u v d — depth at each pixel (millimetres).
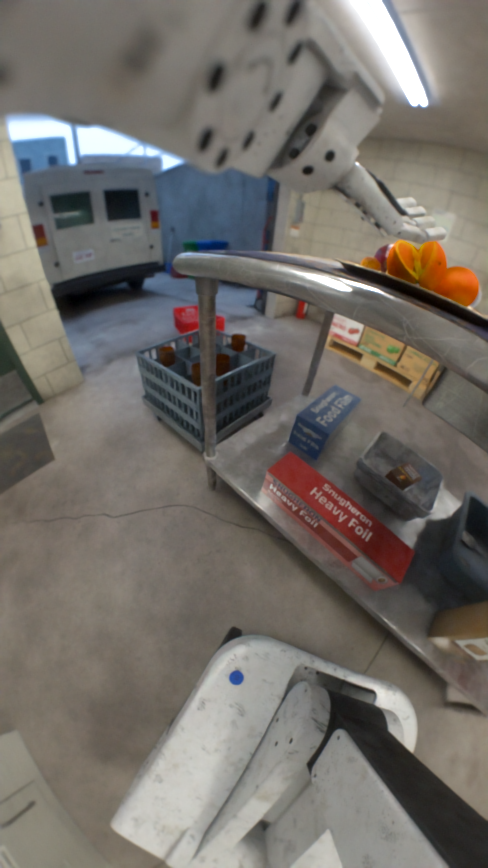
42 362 1290
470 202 833
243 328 2361
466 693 351
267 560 871
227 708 320
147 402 1211
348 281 209
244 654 386
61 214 1777
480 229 921
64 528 897
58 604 701
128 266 2825
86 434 1259
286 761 199
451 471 1202
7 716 406
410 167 947
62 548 841
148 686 573
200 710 315
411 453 784
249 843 159
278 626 719
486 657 317
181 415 1039
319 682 452
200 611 744
